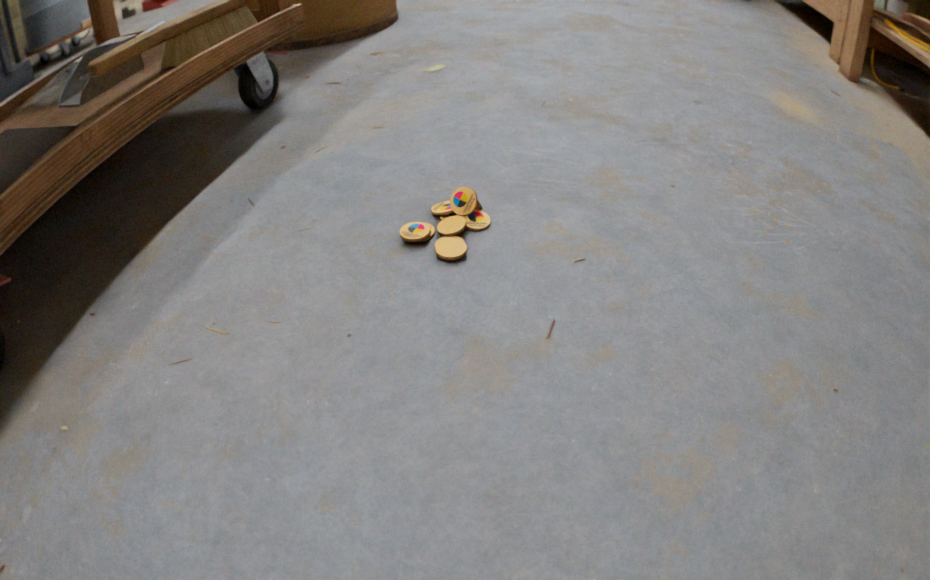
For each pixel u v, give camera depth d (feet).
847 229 1.973
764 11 5.839
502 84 3.082
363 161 2.390
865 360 1.428
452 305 1.675
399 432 1.336
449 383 1.451
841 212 2.073
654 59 3.563
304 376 1.473
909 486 1.073
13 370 1.458
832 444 1.219
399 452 1.292
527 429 1.335
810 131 2.743
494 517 1.157
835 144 2.634
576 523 1.136
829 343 1.495
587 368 1.475
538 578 1.042
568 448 1.288
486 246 1.890
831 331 1.533
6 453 1.194
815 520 1.063
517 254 1.854
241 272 1.826
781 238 1.915
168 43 2.246
